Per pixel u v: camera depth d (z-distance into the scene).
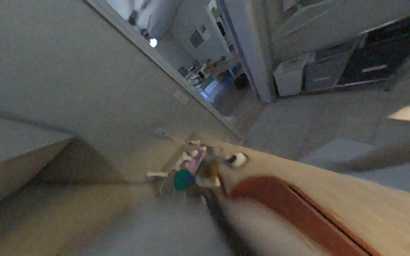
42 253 0.236
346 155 0.756
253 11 0.774
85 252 0.266
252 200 0.204
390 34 0.689
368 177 0.646
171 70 0.546
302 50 0.984
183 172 0.372
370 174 0.648
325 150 0.842
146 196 0.563
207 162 0.514
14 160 0.197
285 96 1.433
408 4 0.595
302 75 1.043
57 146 0.319
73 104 0.384
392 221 0.171
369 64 0.748
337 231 0.131
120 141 0.514
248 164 0.379
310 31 0.848
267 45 1.023
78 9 0.329
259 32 0.889
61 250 0.252
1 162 0.169
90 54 0.371
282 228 0.052
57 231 0.282
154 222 0.053
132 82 0.469
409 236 0.157
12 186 0.279
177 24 3.993
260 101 1.685
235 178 0.378
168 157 0.722
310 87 1.097
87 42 0.359
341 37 0.812
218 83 3.294
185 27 3.978
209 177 0.189
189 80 4.487
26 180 0.333
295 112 1.205
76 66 0.361
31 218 0.285
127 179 0.595
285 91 1.273
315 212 0.150
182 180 0.350
